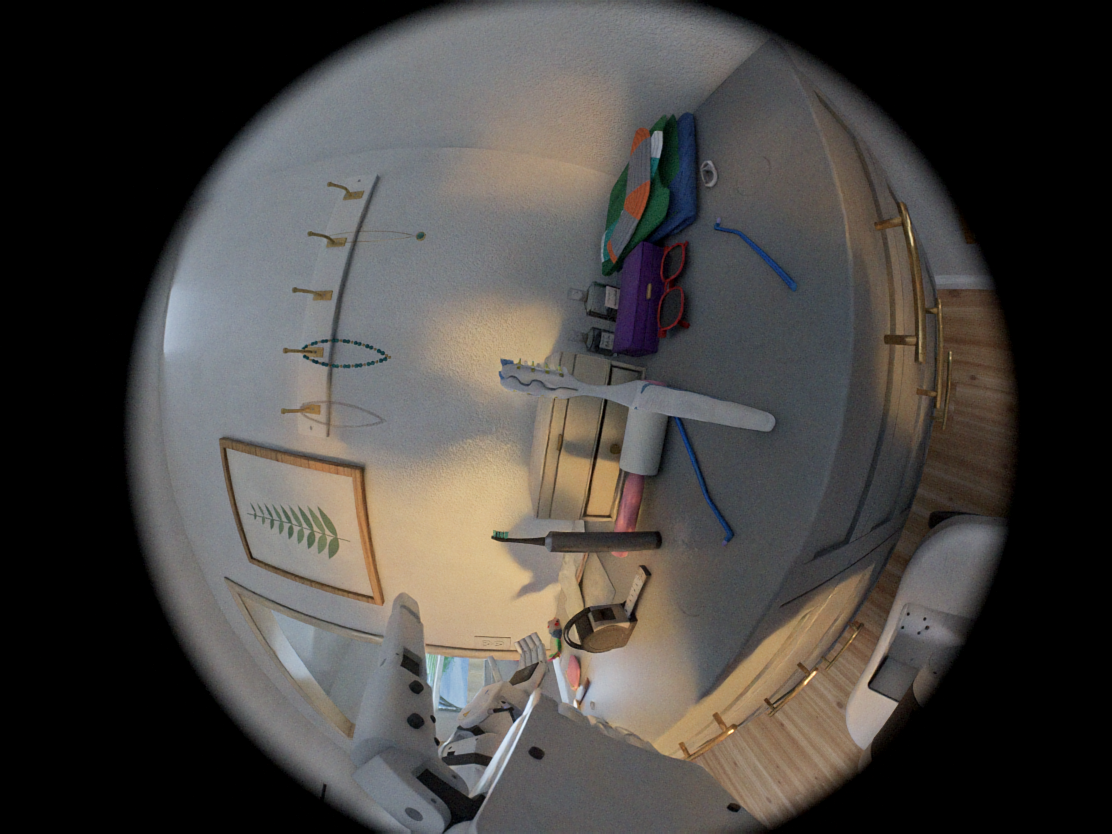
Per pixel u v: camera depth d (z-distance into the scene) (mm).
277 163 218
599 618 296
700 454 247
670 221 280
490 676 1787
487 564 616
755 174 156
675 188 260
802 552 130
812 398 136
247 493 409
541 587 665
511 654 687
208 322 288
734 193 190
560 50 151
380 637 585
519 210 465
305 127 165
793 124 92
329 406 458
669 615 241
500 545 613
